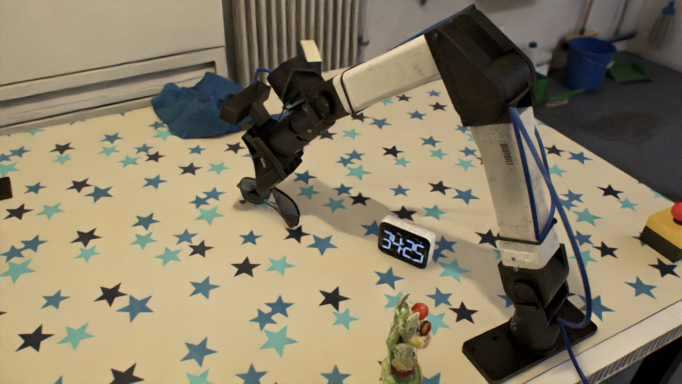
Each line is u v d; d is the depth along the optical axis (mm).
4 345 758
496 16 3191
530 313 712
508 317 823
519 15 3287
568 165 1157
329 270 890
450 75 627
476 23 648
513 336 775
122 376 724
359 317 814
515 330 763
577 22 3595
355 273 886
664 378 1137
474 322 813
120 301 826
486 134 645
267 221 983
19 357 743
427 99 1379
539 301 699
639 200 1066
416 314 617
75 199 1017
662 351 1108
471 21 651
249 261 901
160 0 1312
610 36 3865
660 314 841
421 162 1150
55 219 971
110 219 975
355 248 933
